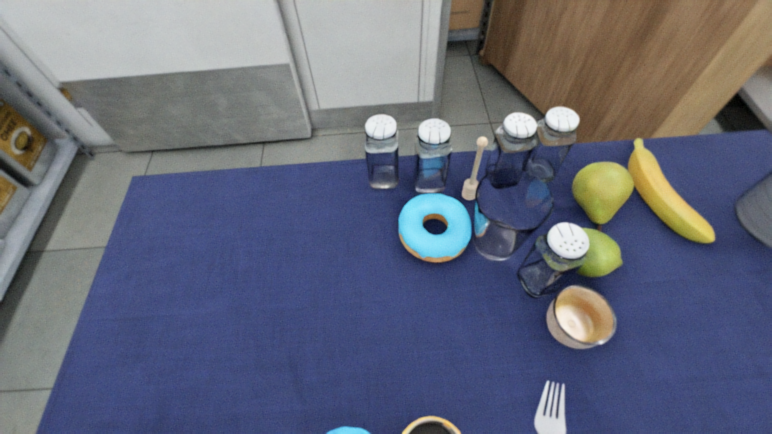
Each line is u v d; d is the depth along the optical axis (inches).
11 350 51.99
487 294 18.02
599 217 18.97
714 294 17.46
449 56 82.15
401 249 19.54
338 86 64.25
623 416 15.02
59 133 69.63
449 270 18.78
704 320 16.85
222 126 66.34
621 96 52.53
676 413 14.97
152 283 19.20
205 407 15.96
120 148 69.48
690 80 43.51
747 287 17.55
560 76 61.36
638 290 17.75
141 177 23.08
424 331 17.24
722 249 18.64
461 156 22.69
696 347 16.26
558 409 15.27
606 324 15.56
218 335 17.60
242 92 60.48
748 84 61.71
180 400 16.16
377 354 16.79
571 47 57.14
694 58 42.25
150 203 21.96
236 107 62.97
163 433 15.50
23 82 60.17
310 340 17.27
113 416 15.94
